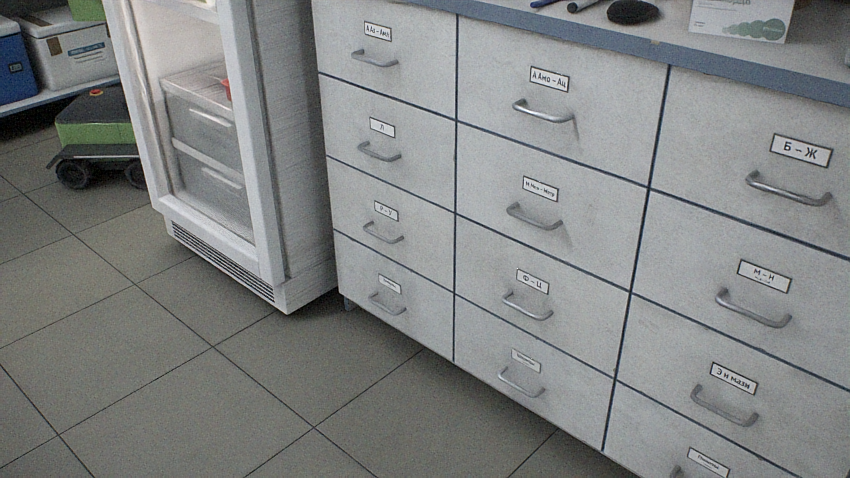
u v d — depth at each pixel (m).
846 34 1.017
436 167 1.444
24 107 2.856
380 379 1.727
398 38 1.369
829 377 1.040
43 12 3.047
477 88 1.283
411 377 1.732
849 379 1.020
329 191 1.745
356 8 1.416
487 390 1.692
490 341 1.551
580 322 1.342
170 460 1.528
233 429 1.599
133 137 2.496
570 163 1.208
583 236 1.253
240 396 1.685
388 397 1.677
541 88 1.187
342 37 1.480
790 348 1.065
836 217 0.941
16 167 2.706
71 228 2.329
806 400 1.081
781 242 1.008
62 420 1.626
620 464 1.502
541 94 1.192
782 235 1.007
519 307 1.391
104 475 1.495
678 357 1.217
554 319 1.387
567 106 1.166
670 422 1.288
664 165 1.087
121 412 1.646
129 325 1.909
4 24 2.764
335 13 1.465
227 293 2.024
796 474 1.147
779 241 1.010
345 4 1.433
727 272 1.087
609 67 1.084
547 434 1.576
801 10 1.122
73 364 1.783
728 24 1.002
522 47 1.180
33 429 1.604
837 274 0.971
